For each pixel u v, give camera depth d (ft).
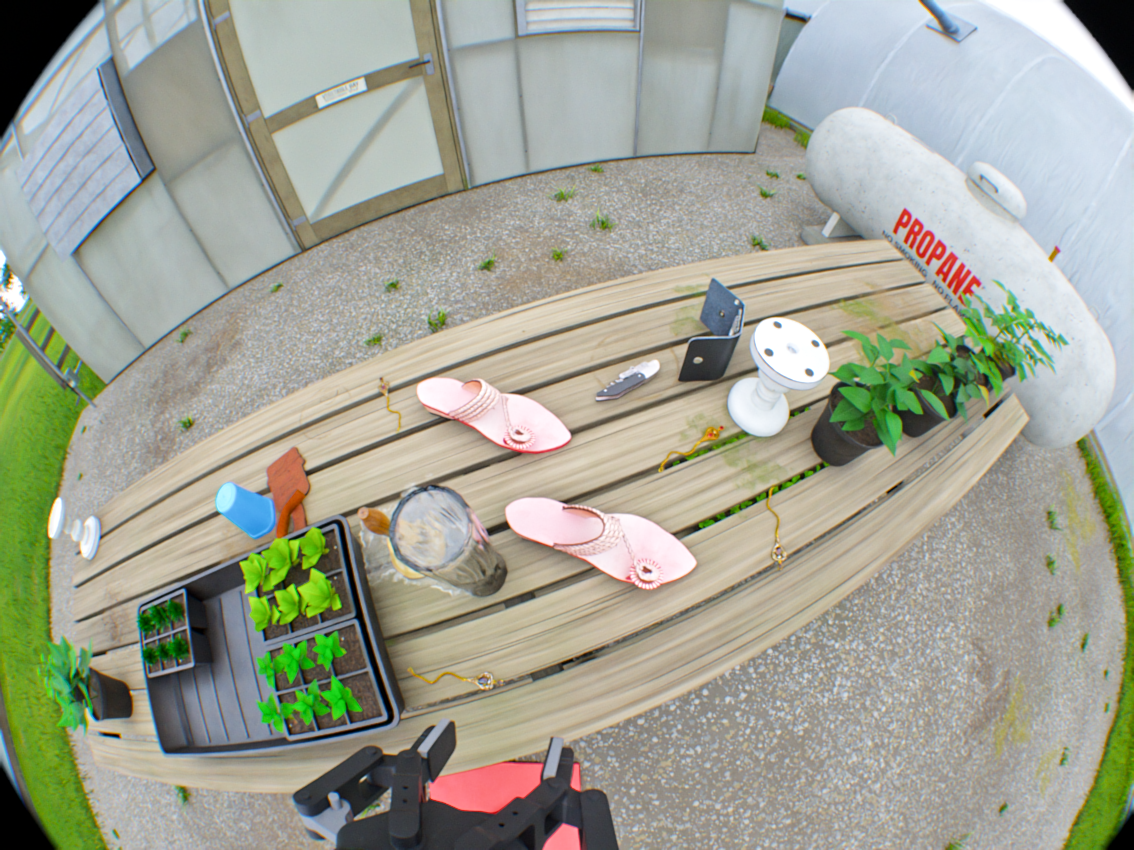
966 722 2.901
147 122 2.500
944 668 3.339
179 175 3.979
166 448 4.975
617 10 5.035
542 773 0.505
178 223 4.762
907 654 3.517
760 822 2.822
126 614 1.428
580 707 1.444
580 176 8.031
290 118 4.628
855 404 1.445
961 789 2.406
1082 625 2.939
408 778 0.424
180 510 1.804
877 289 2.611
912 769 2.788
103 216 2.943
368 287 6.395
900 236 4.716
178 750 1.033
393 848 0.296
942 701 3.137
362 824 0.322
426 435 2.018
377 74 4.767
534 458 1.952
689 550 1.738
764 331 1.669
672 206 7.382
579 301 2.436
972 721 2.881
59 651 0.720
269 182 5.483
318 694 1.172
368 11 3.503
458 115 6.233
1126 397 3.110
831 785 2.916
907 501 1.798
